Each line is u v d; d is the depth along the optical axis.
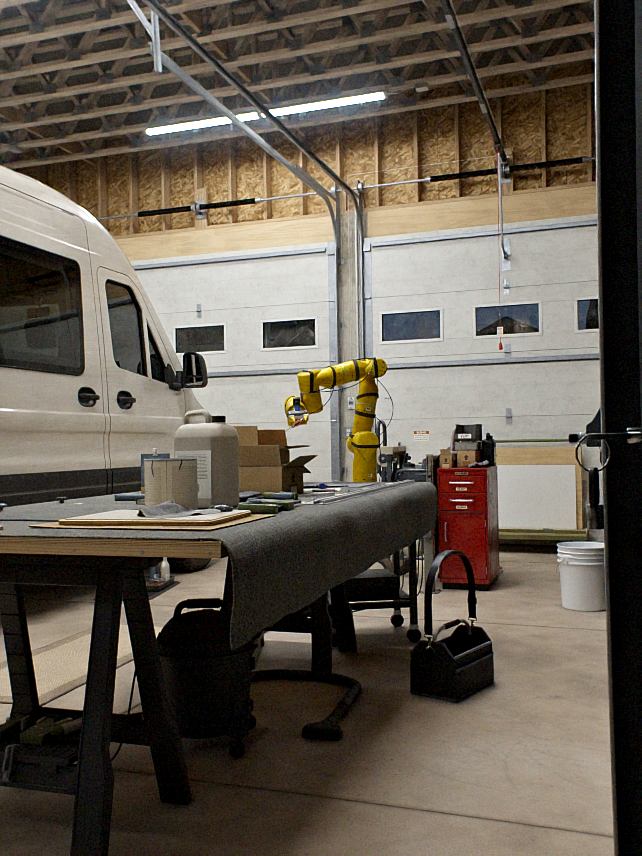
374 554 2.879
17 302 6.503
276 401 8.690
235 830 2.185
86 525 2.087
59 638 4.397
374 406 4.380
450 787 2.429
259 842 2.117
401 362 8.256
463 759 2.638
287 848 2.084
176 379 6.247
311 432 8.559
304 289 8.601
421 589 5.639
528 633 4.323
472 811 2.273
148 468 2.454
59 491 4.907
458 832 2.154
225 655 2.682
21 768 2.073
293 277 8.643
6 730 2.205
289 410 4.113
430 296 8.168
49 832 2.201
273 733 2.897
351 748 2.744
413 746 2.754
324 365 8.521
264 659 3.883
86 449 5.200
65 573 2.176
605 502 0.508
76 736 2.214
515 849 2.065
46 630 4.596
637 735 0.523
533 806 2.301
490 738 2.819
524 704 3.173
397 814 2.260
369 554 2.820
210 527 1.973
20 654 2.402
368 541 2.787
